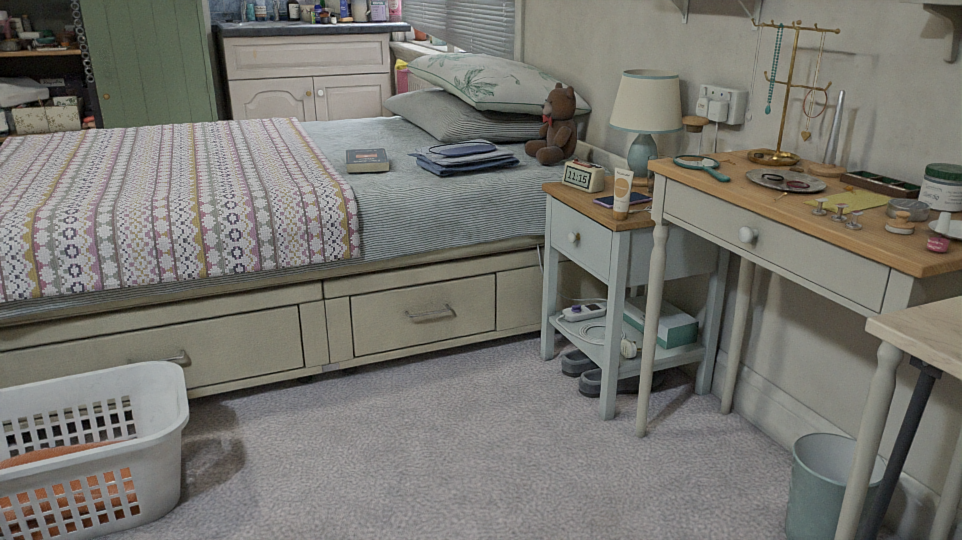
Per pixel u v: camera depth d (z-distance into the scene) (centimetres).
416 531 158.7
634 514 164.0
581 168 201.7
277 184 198.8
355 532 158.3
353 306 207.9
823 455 158.4
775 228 133.6
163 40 341.4
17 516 145.6
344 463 180.6
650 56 218.6
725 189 143.1
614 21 233.5
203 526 159.8
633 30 224.7
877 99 149.7
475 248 214.9
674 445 188.0
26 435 190.9
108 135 260.9
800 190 139.2
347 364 213.9
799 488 149.1
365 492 170.5
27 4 354.4
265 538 156.5
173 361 192.8
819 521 147.0
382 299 210.8
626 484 173.6
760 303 190.3
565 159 241.7
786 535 157.1
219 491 170.6
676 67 208.1
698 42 197.9
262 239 184.6
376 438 190.3
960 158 135.5
